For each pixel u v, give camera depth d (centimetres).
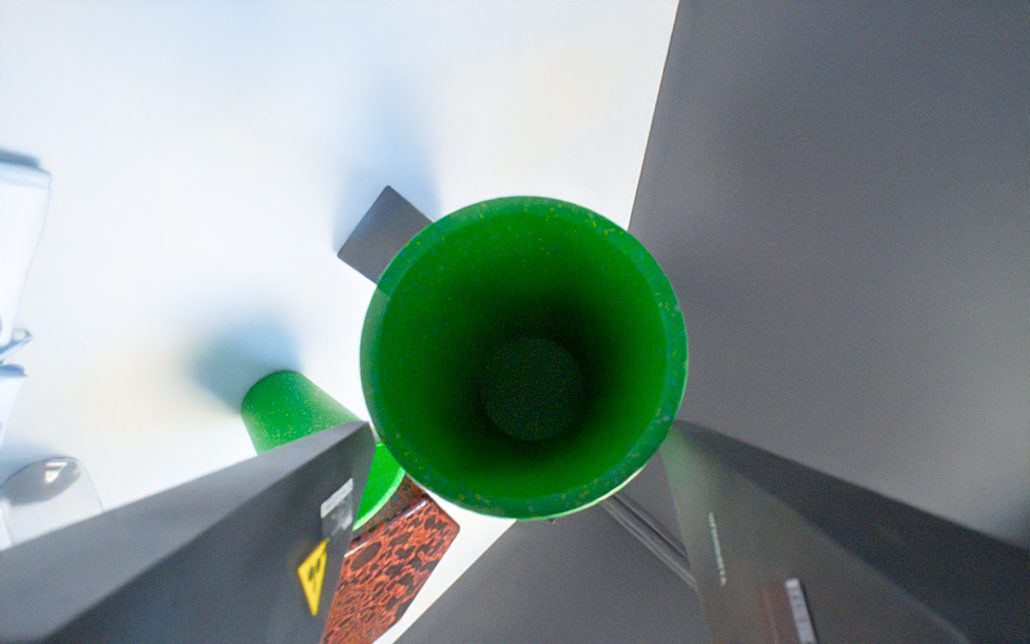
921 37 36.3
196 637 6.2
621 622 91.2
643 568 97.7
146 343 27.8
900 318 47.3
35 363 24.4
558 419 21.9
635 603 93.5
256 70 24.5
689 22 47.3
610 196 57.8
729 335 63.0
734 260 57.0
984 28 33.9
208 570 6.5
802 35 41.4
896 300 46.7
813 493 7.6
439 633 89.2
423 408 15.2
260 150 26.7
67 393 26.2
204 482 8.2
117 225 23.7
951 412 48.3
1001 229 38.6
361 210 33.5
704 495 10.3
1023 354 41.7
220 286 29.1
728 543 9.1
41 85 19.4
